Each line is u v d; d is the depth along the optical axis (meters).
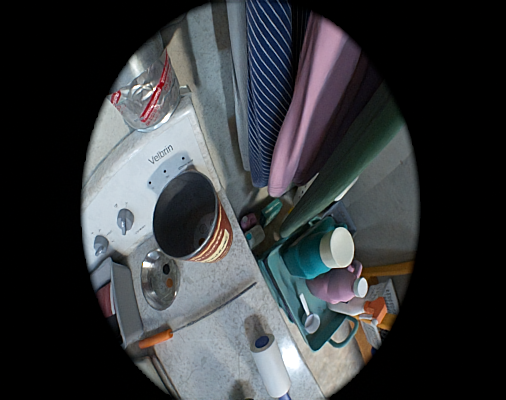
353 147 0.077
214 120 0.324
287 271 0.453
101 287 0.178
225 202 0.287
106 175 0.122
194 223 0.252
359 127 0.068
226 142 0.416
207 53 0.175
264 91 0.134
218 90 0.260
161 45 0.076
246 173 0.641
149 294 0.191
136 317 0.169
